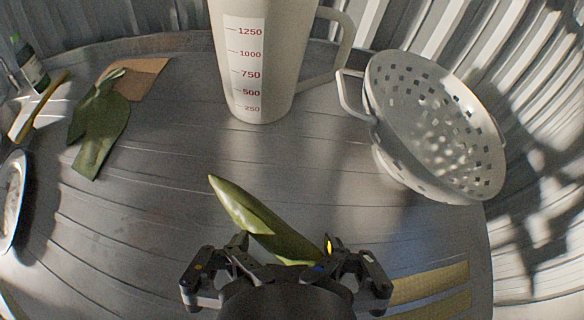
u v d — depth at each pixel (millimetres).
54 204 163
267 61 195
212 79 332
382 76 281
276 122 299
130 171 223
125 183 215
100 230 174
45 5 168
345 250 154
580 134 304
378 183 268
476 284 191
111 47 322
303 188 251
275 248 180
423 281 198
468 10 292
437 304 179
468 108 260
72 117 237
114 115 261
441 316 168
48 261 115
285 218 229
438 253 220
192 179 236
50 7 189
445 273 203
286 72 221
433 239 231
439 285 194
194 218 212
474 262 212
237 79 218
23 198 127
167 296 158
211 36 342
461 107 270
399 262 212
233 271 135
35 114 202
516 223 728
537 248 508
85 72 316
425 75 390
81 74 311
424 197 265
